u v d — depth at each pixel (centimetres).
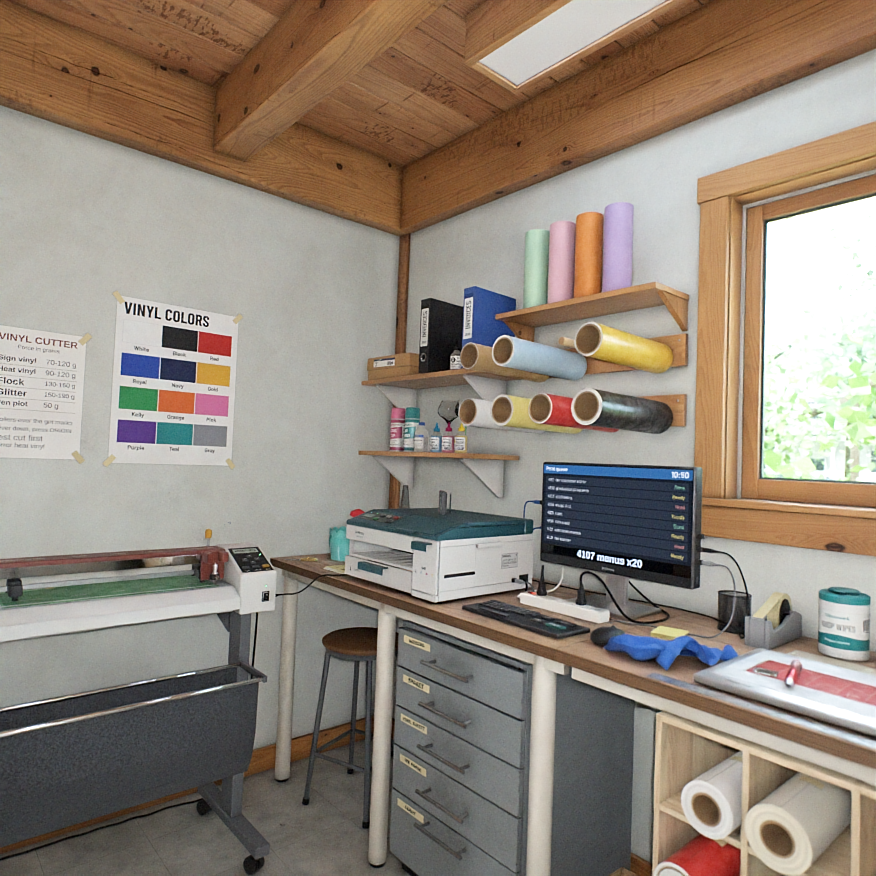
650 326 206.7
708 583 187.5
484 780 172.0
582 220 211.9
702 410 189.8
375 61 224.2
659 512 178.8
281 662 256.4
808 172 171.4
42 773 159.2
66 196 217.4
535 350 202.8
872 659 148.2
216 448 251.4
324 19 181.4
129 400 230.3
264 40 212.5
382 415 305.2
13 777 155.2
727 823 115.6
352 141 281.7
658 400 200.7
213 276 251.0
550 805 155.3
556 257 219.7
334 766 269.0
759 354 187.5
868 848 106.2
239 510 257.8
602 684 142.8
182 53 224.2
